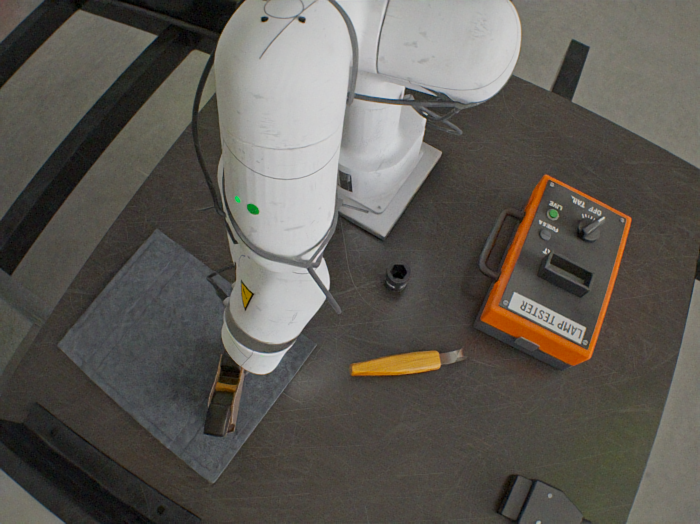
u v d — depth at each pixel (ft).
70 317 2.156
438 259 2.315
